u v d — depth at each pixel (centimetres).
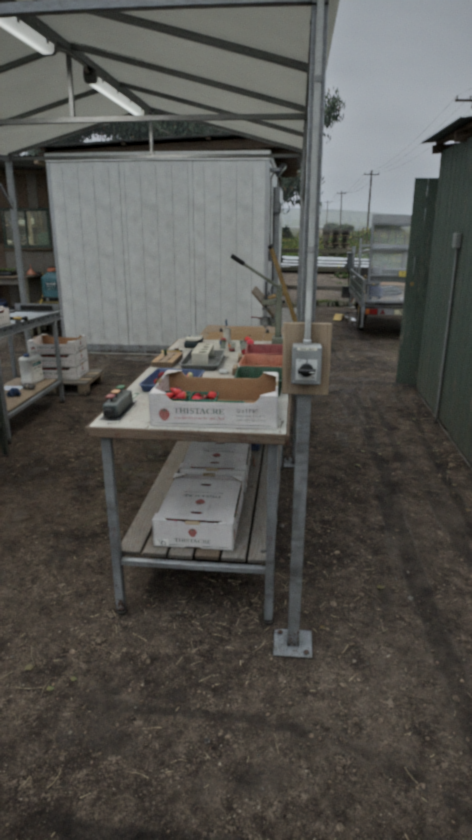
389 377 596.3
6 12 150.6
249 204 626.5
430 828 147.5
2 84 341.3
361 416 474.1
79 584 250.7
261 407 195.8
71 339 549.6
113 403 207.5
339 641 217.3
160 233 646.1
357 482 352.9
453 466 376.8
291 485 348.4
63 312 688.5
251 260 647.1
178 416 199.0
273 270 770.0
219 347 328.7
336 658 208.7
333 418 469.4
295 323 170.2
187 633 221.2
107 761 166.6
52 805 152.8
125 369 621.0
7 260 823.7
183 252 651.0
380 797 156.2
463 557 272.9
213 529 223.7
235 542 232.4
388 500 330.1
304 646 213.7
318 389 176.5
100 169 628.2
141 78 361.1
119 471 366.4
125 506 320.9
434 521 306.4
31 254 817.4
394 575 259.0
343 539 288.7
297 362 167.8
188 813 151.5
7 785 158.1
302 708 186.5
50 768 163.9
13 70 326.7
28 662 205.0
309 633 220.6
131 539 233.9
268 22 192.1
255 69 259.4
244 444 305.3
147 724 179.8
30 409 486.7
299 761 167.4
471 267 382.5
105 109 460.4
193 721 181.0
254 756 168.9
